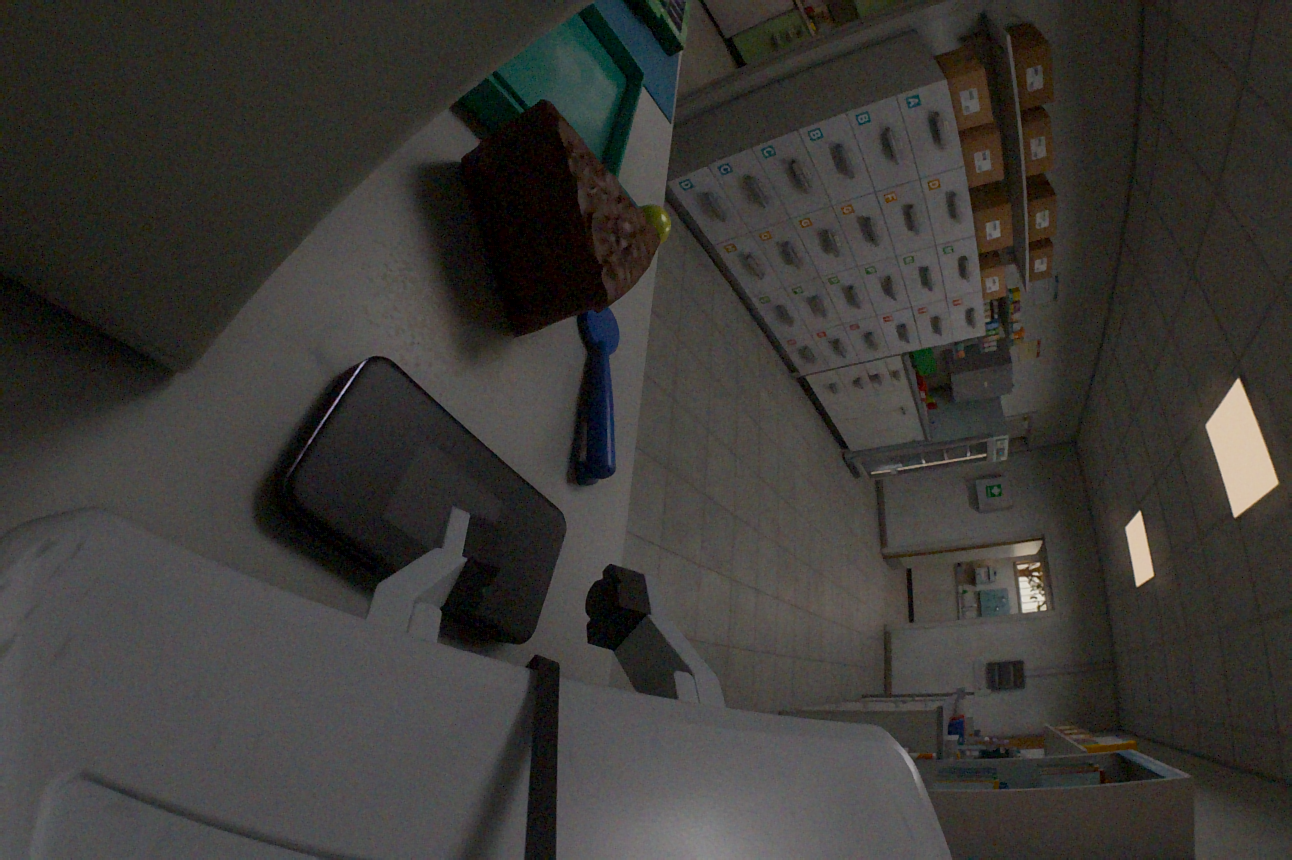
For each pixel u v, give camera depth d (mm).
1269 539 1565
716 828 77
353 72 51
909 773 111
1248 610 1737
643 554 1909
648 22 527
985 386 4254
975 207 2497
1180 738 2444
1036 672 4695
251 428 154
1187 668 2456
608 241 246
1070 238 2961
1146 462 3184
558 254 243
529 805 60
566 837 65
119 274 86
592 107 368
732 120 2466
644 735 88
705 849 73
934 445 4638
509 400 263
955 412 4644
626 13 485
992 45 1970
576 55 362
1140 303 2811
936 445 4627
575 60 360
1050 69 1812
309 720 59
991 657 5075
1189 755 2224
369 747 61
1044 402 4831
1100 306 3461
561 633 262
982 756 2749
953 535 5950
